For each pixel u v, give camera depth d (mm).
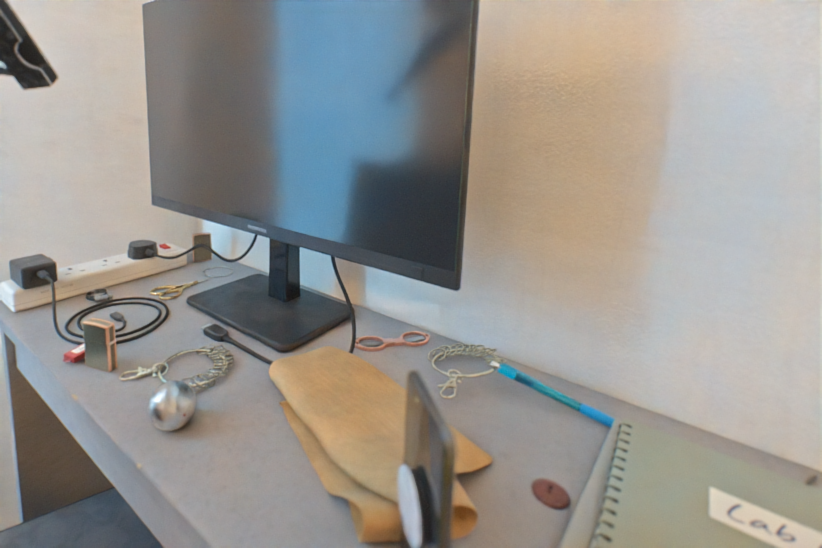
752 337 410
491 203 557
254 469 370
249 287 726
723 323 422
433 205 447
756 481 337
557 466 378
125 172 902
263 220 623
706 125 416
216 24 645
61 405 570
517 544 308
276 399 461
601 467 359
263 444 398
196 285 763
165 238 946
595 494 333
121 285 758
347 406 419
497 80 537
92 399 457
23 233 876
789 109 379
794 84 376
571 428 424
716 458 360
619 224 470
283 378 462
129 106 884
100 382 486
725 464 354
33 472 738
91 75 861
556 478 365
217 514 328
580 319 504
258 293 702
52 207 881
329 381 457
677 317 445
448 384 463
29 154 857
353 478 343
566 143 495
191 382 488
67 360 512
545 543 309
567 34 483
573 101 486
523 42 513
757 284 404
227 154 661
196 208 733
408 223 469
